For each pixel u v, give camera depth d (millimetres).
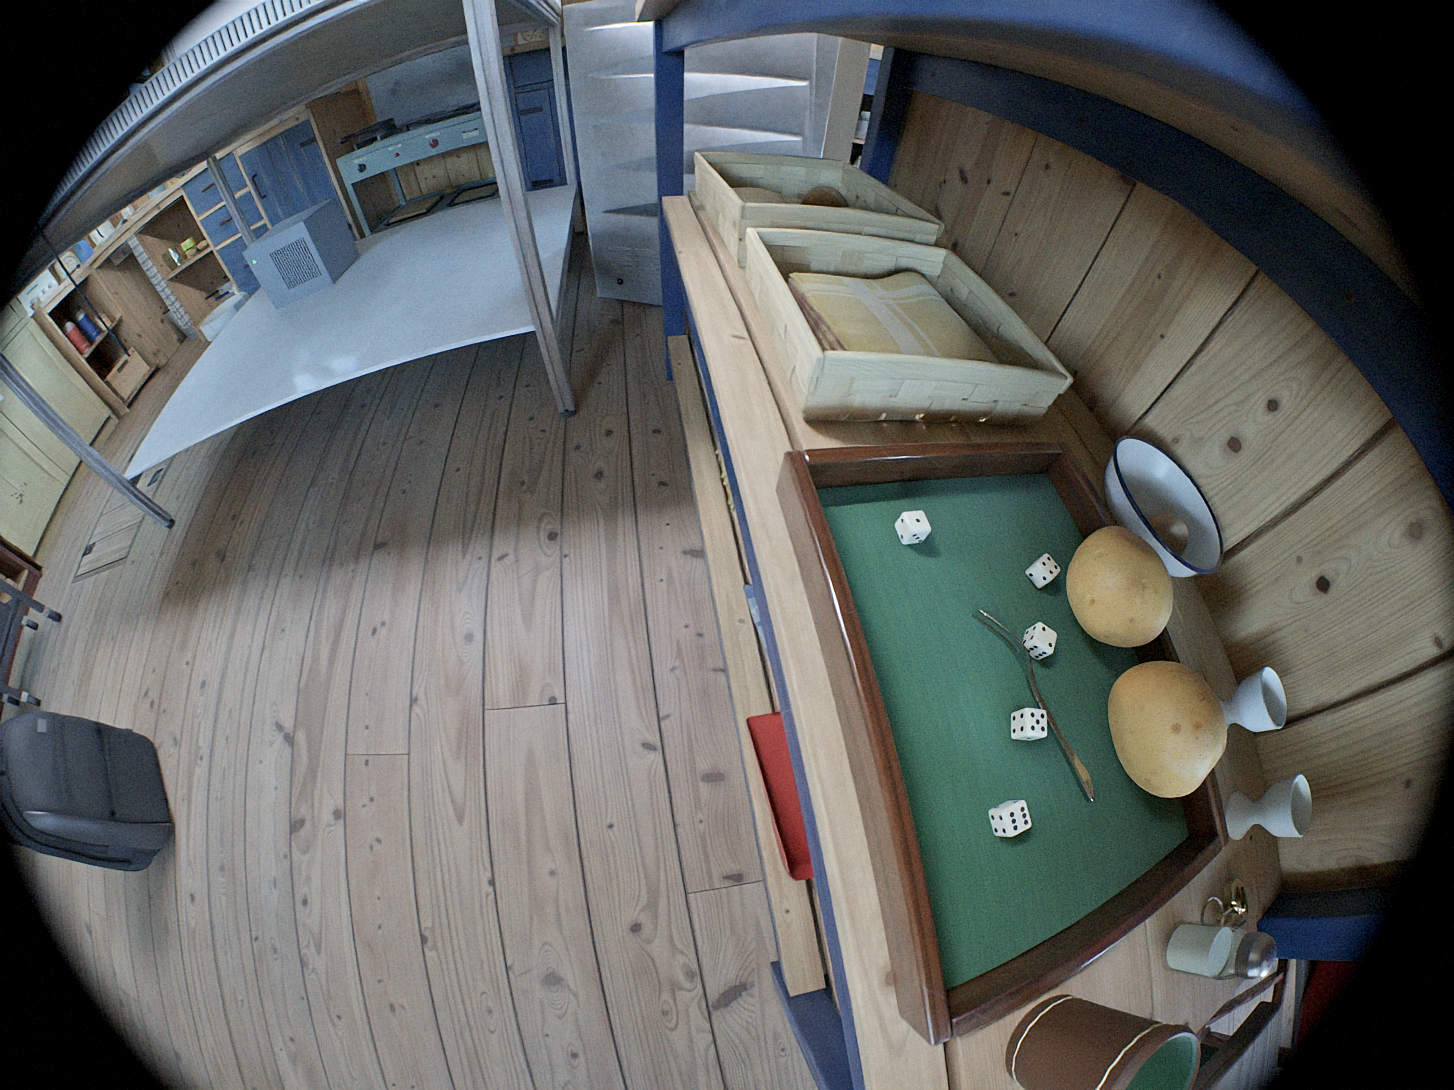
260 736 556
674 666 681
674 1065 388
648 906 510
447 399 968
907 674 225
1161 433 298
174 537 750
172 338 1325
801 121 608
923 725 212
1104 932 130
